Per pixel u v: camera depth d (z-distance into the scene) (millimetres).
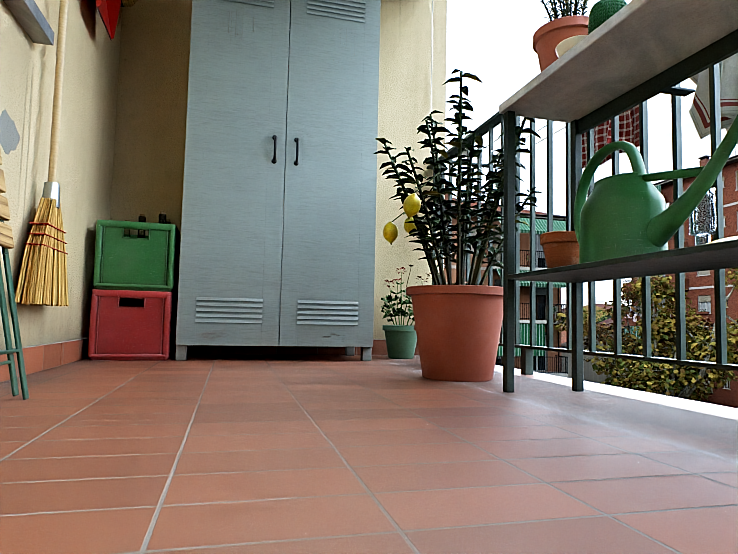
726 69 1481
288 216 2248
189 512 480
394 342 2481
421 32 2918
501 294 1580
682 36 1039
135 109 2523
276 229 2232
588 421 978
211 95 2202
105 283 2063
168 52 2577
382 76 2844
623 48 1088
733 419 1031
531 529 458
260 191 2226
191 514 475
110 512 475
